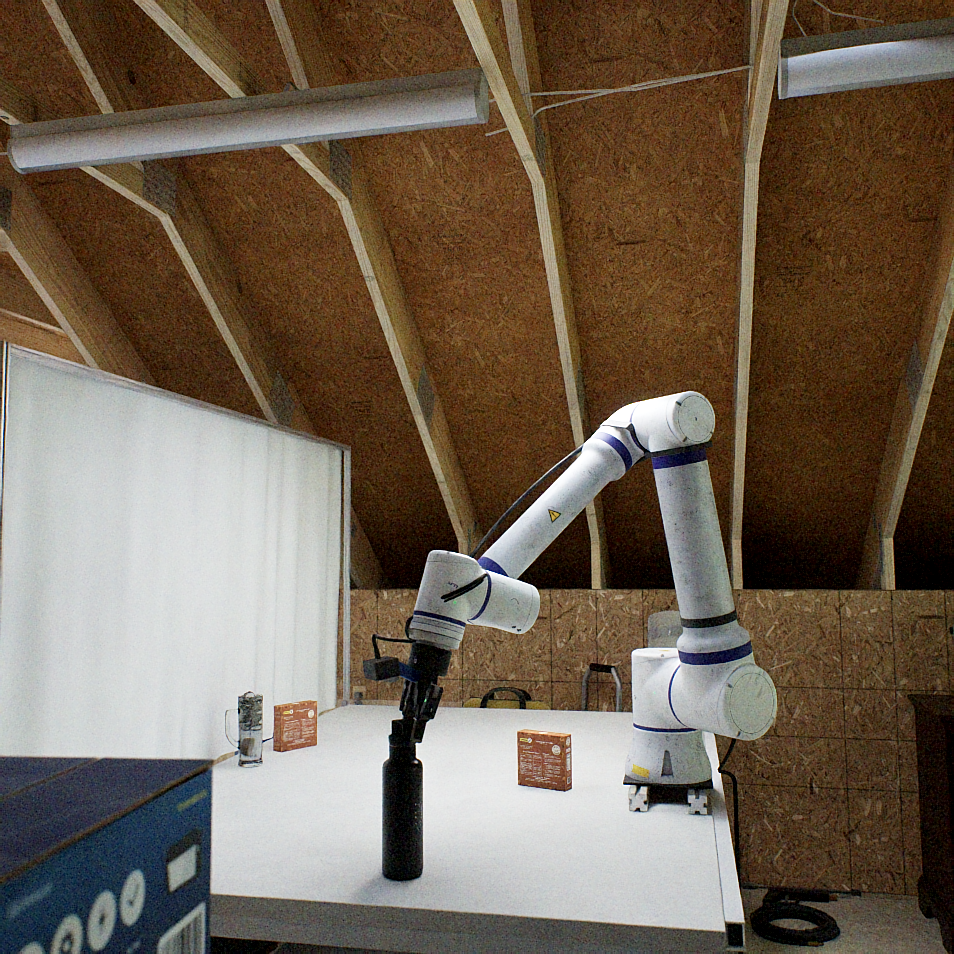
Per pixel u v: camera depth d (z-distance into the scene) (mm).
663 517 2069
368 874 1693
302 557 3250
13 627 1864
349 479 3608
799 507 4265
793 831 3956
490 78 2182
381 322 3328
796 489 4167
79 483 2050
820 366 3576
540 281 3405
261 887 1633
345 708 3465
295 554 3163
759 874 3971
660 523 4482
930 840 3583
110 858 771
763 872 3968
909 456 3564
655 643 3924
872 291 3273
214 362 3947
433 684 1698
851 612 3975
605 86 2796
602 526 4390
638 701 2213
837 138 2843
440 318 3603
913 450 3535
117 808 783
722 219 3112
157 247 3486
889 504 3840
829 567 4607
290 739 2745
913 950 3331
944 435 3793
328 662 3465
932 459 3913
